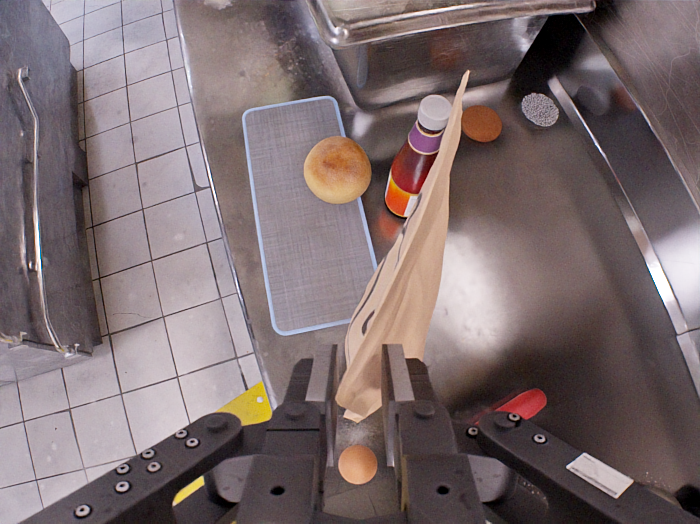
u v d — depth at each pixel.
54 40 1.441
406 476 0.070
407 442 0.086
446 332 0.524
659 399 0.504
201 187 1.552
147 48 1.765
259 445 0.091
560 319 0.535
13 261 0.928
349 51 0.541
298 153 0.588
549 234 0.572
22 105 1.124
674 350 0.526
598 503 0.064
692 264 0.492
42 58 1.313
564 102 0.643
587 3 0.470
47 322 0.967
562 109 0.644
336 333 0.517
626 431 0.489
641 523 0.057
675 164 0.478
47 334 0.994
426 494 0.065
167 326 1.384
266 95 0.623
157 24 1.817
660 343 0.529
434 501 0.063
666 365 0.519
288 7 0.687
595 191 0.599
